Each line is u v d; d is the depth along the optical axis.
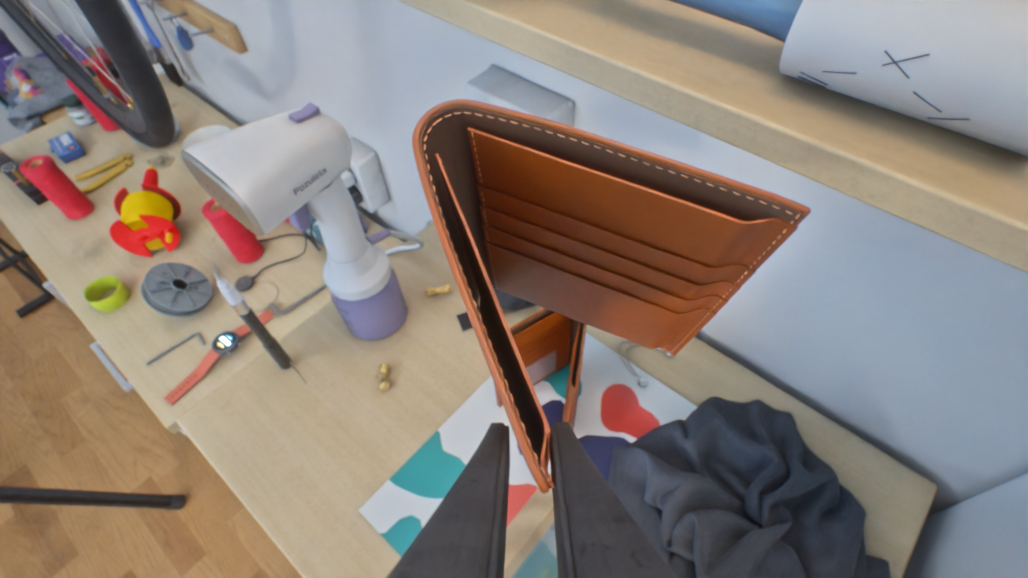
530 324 0.478
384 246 1.016
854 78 0.212
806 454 0.512
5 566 1.236
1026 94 0.181
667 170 0.130
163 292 0.880
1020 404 0.414
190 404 0.829
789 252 0.468
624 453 0.514
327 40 0.772
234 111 1.286
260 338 0.540
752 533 0.449
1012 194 0.195
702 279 0.160
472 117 0.139
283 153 0.394
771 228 0.132
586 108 0.520
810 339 0.517
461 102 0.136
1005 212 0.190
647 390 0.564
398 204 0.979
